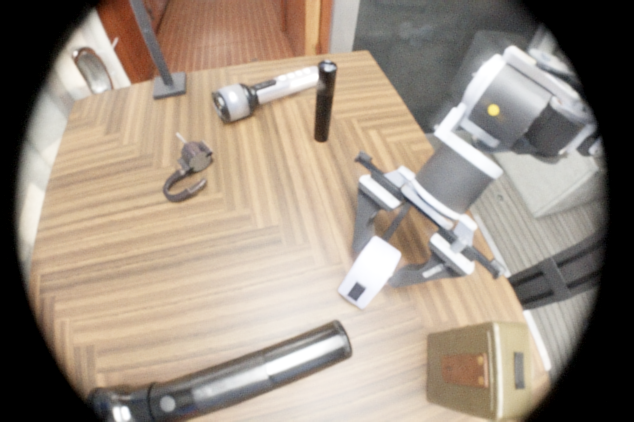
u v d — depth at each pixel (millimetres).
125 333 259
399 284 263
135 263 297
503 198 1335
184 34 2043
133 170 363
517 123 172
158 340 258
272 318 276
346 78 484
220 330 267
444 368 217
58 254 295
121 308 271
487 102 181
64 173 357
